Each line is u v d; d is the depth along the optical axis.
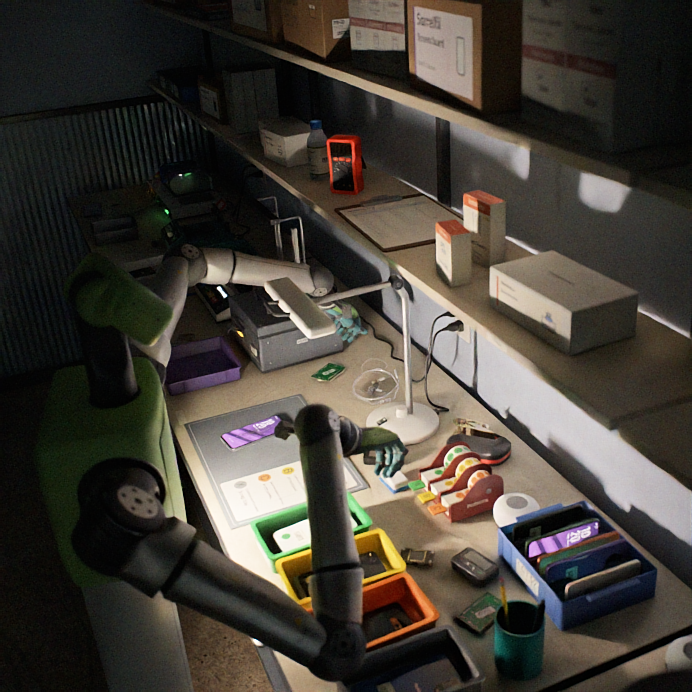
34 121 3.776
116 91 3.878
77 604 2.846
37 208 3.918
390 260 1.734
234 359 2.296
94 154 3.931
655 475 1.552
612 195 1.482
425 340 2.358
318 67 1.855
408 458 1.906
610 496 1.701
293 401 2.153
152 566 1.161
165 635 1.529
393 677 1.356
